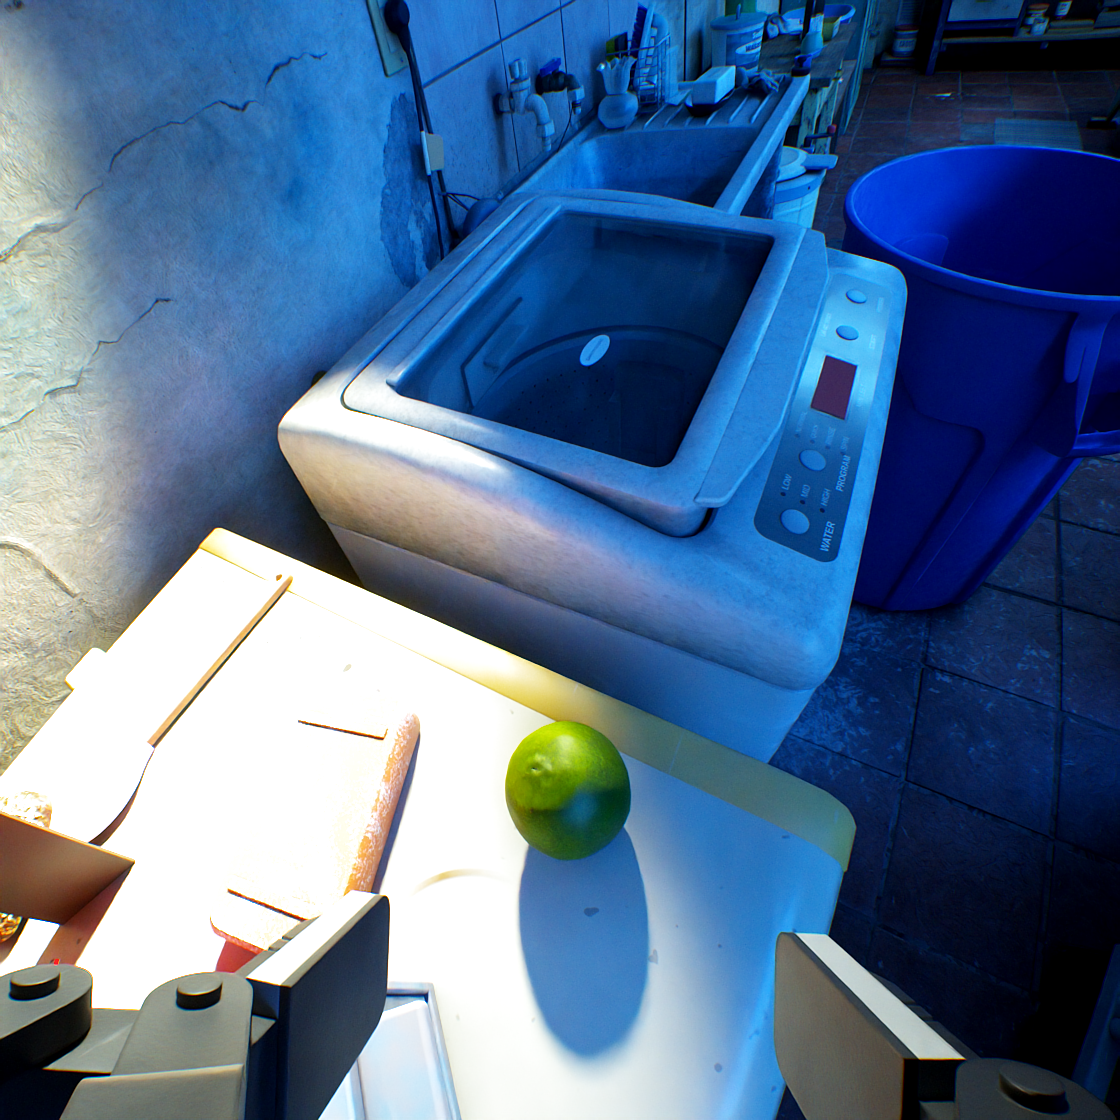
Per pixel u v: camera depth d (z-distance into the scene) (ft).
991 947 2.735
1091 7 9.079
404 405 1.558
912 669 3.758
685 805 0.996
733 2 4.976
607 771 0.861
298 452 1.721
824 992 0.211
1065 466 2.730
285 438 1.718
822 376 1.491
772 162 3.765
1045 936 2.676
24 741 1.878
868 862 3.179
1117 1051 2.053
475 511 1.412
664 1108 0.752
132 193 1.652
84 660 1.705
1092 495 4.074
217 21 1.670
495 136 3.015
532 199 2.232
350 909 0.281
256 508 2.478
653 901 0.920
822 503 1.269
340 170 2.282
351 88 2.187
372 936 0.286
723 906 0.887
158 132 1.651
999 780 3.192
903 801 3.309
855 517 1.254
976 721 3.431
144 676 1.568
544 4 2.994
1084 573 3.744
